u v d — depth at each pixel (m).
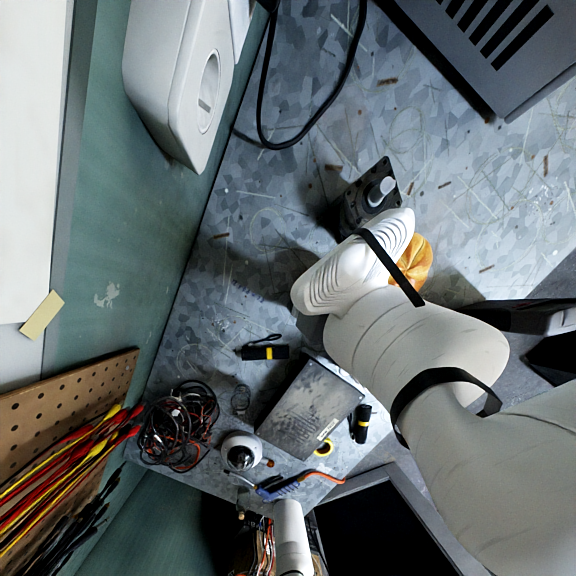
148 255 0.293
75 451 0.256
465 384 0.121
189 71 0.156
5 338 0.171
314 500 0.695
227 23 0.168
